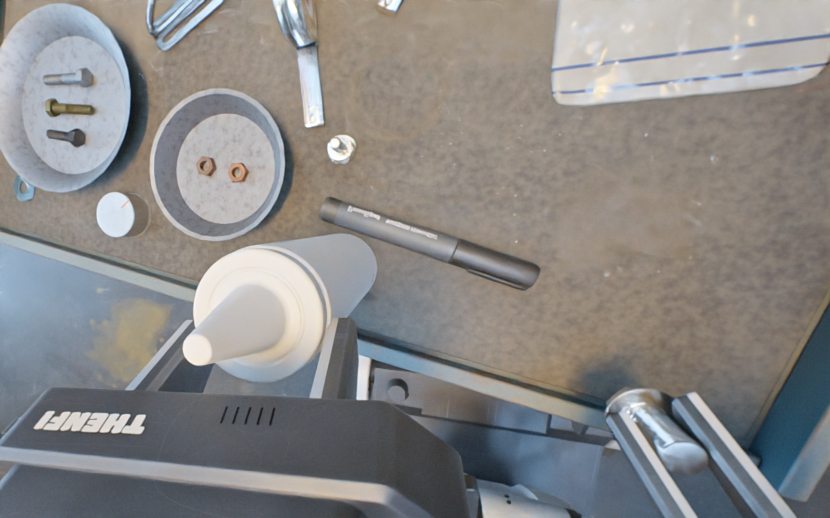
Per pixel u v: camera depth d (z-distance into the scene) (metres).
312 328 0.149
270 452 0.091
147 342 1.504
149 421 0.106
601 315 0.277
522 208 0.283
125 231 0.361
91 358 1.602
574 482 0.961
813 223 0.237
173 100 0.355
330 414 0.097
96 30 0.344
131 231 0.365
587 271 0.276
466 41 0.279
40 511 0.092
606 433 0.888
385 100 0.301
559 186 0.274
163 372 0.145
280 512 0.082
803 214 0.238
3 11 0.401
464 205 0.294
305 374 1.320
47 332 1.657
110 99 0.361
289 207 0.336
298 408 0.100
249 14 0.324
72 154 0.383
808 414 0.234
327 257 0.186
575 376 0.287
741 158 0.243
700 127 0.247
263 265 0.151
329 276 0.168
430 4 0.283
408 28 0.289
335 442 0.090
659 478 0.190
